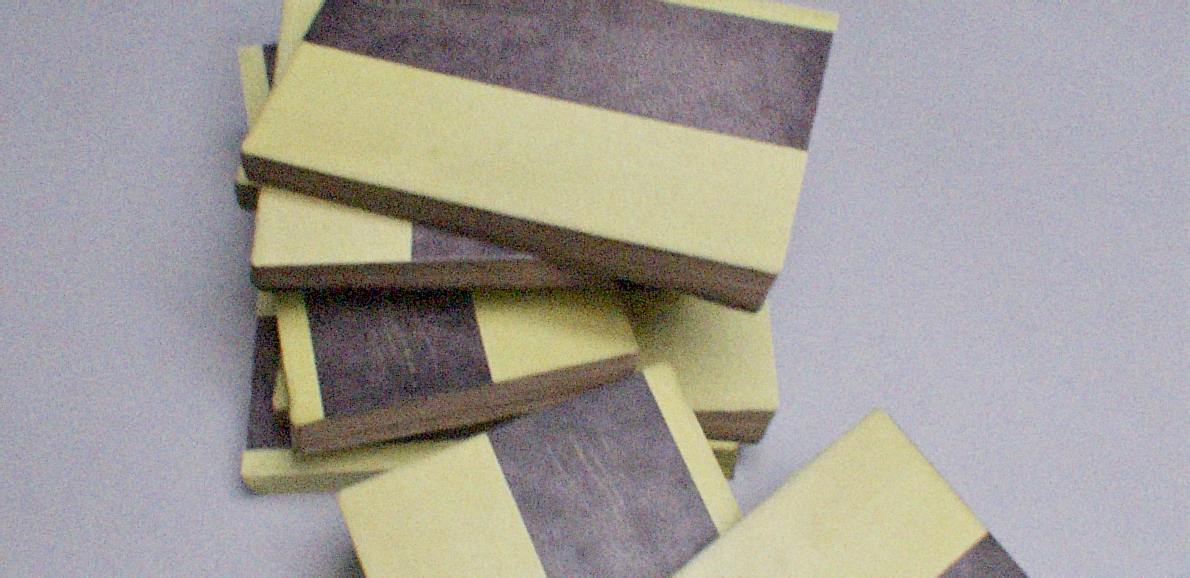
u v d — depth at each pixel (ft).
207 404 1.438
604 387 1.255
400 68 1.279
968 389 1.477
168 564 1.329
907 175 1.659
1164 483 1.414
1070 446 1.438
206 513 1.362
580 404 1.246
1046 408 1.465
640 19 1.331
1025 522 1.383
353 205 1.241
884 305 1.541
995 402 1.468
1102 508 1.395
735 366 1.352
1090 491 1.406
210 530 1.351
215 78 1.723
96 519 1.355
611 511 1.213
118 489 1.375
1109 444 1.440
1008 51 1.794
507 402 1.296
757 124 1.248
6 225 1.573
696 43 1.312
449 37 1.306
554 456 1.224
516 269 1.237
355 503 1.184
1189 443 1.444
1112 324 1.534
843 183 1.648
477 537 1.187
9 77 1.713
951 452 1.429
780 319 1.525
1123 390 1.482
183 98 1.700
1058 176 1.665
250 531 1.352
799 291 1.549
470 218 1.199
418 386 1.260
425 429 1.297
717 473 1.240
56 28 1.768
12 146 1.645
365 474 1.346
